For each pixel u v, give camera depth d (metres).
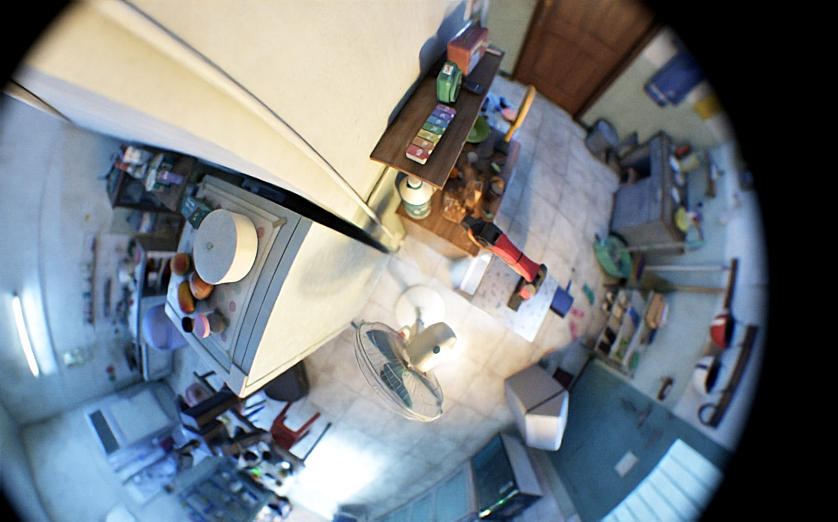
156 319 1.482
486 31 0.270
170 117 0.112
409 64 0.368
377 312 1.960
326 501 2.353
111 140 0.883
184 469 3.579
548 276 0.957
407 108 0.500
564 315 1.506
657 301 0.574
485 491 1.166
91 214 1.077
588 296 1.395
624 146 0.755
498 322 1.707
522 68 1.079
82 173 0.749
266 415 2.388
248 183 0.985
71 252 0.954
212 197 0.635
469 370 1.793
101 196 1.117
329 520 2.412
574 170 1.316
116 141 0.949
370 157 0.542
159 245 2.095
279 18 0.103
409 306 1.840
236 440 1.031
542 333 1.590
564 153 1.323
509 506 0.856
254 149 0.244
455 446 1.852
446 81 0.359
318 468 2.290
